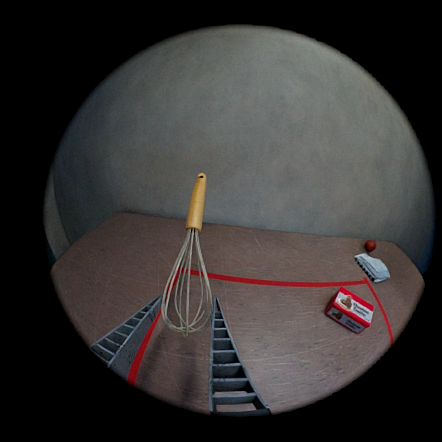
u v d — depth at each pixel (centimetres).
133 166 58.9
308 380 13.2
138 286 30.5
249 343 22.2
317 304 30.5
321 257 48.5
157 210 70.3
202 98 43.9
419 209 51.8
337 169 53.2
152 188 64.4
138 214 67.7
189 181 61.7
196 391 11.5
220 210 67.7
